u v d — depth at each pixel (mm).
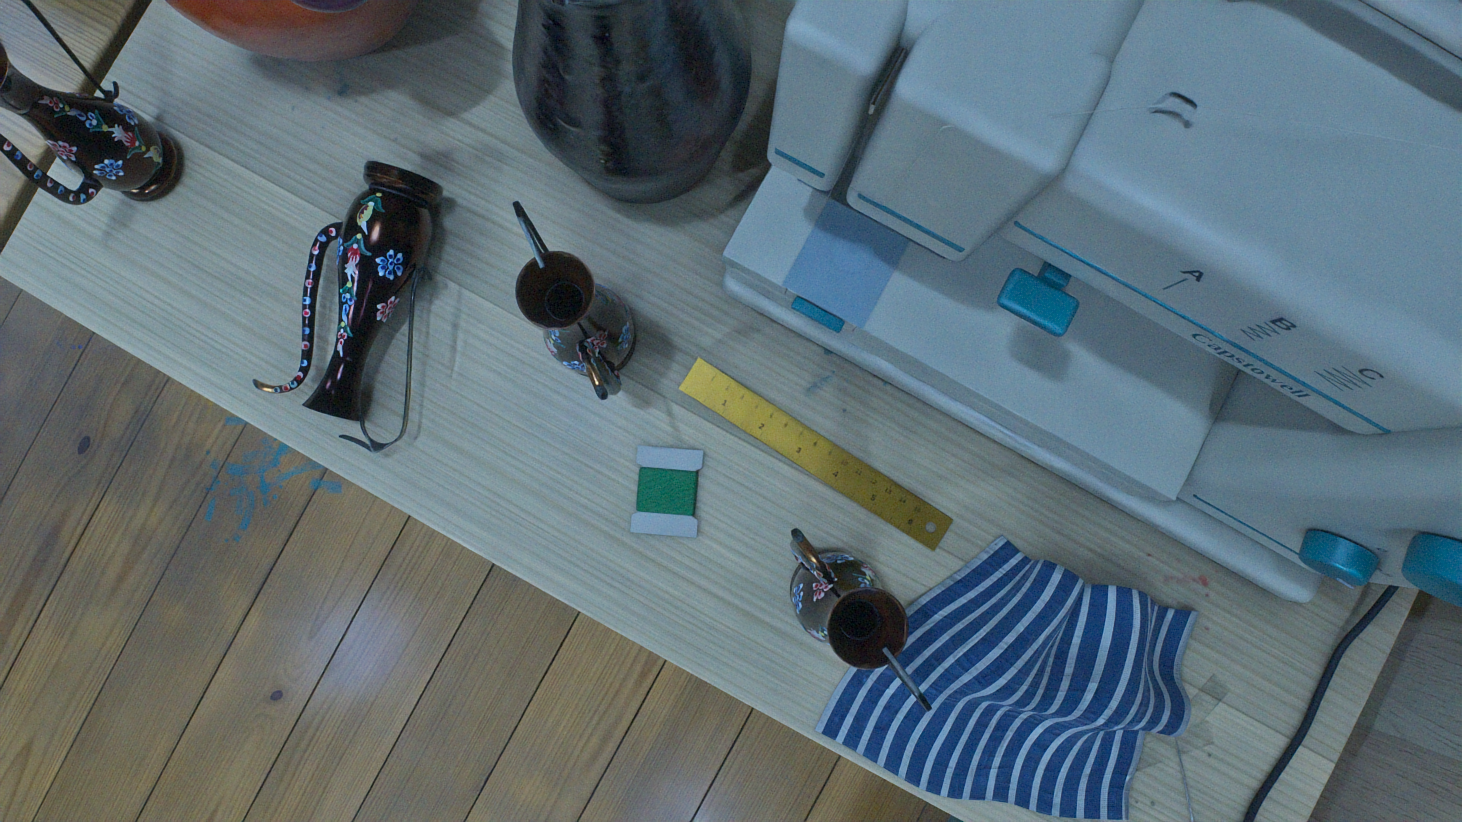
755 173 549
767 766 1247
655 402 539
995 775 522
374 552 1269
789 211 469
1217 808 522
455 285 545
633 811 1243
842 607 403
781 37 555
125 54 556
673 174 462
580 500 536
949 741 521
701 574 532
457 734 1251
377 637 1261
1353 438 344
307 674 1257
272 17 444
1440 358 271
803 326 515
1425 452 302
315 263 520
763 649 529
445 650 1260
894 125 293
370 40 506
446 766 1248
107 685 1256
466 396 540
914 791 524
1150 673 518
